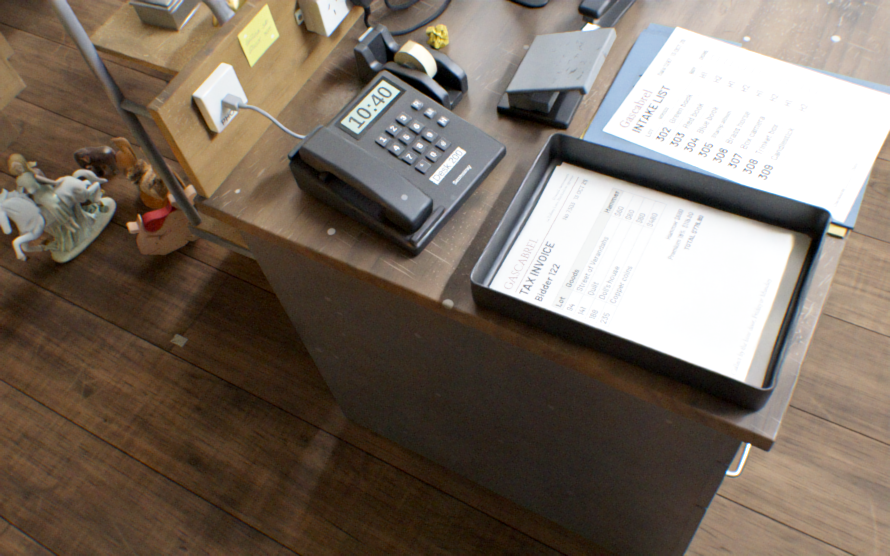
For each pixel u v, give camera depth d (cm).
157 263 194.2
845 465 148.7
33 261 199.2
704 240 90.9
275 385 172.2
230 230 175.2
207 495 160.7
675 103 102.1
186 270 192.0
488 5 118.1
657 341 84.8
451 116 102.1
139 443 168.7
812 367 159.8
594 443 107.7
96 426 172.2
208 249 194.6
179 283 190.1
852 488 146.3
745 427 79.4
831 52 104.9
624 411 94.8
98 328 185.9
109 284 192.5
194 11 138.6
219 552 154.2
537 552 147.0
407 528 152.2
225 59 97.7
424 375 120.5
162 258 194.8
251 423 168.1
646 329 85.8
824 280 87.1
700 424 87.6
